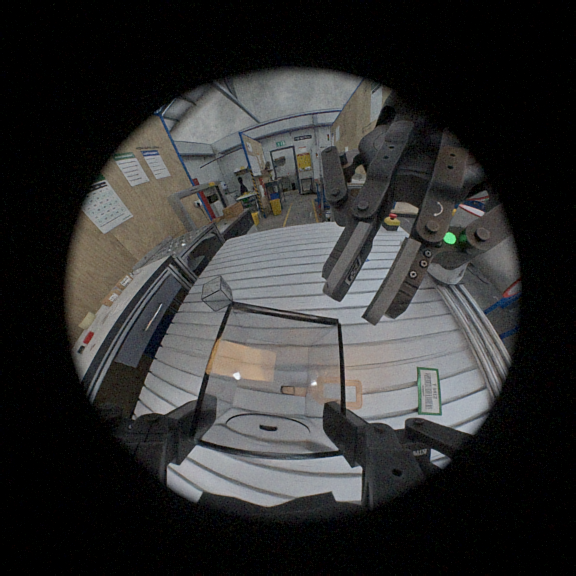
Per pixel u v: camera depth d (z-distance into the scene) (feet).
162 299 1.538
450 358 0.594
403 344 0.774
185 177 3.338
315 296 1.214
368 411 0.579
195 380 0.861
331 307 1.110
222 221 4.169
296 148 11.410
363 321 0.965
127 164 1.423
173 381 0.862
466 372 0.491
